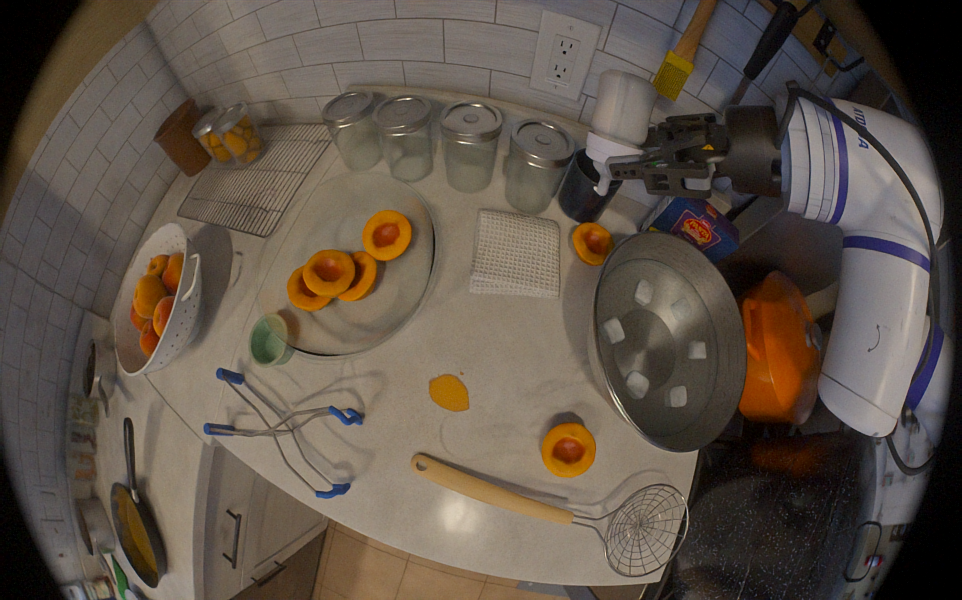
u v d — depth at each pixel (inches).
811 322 9.74
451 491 12.01
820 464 4.46
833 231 6.74
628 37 8.59
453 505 11.78
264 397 12.96
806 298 12.22
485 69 13.31
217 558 11.62
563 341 14.45
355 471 12.10
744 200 13.06
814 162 2.73
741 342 10.40
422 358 14.02
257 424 12.44
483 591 36.26
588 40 9.59
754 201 11.34
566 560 10.74
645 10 6.83
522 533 11.33
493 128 12.92
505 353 14.20
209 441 11.75
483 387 13.65
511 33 10.72
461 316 14.75
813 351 8.95
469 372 13.87
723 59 6.65
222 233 16.38
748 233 11.99
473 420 13.14
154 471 10.15
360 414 13.03
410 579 36.72
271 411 12.75
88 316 10.17
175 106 14.72
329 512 11.28
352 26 11.34
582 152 14.21
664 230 14.38
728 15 4.43
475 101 13.75
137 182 13.92
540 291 15.06
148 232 16.84
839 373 2.92
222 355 13.53
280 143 18.57
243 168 18.62
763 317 10.64
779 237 10.35
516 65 12.54
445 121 13.04
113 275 13.57
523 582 36.50
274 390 13.13
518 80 13.44
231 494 14.81
